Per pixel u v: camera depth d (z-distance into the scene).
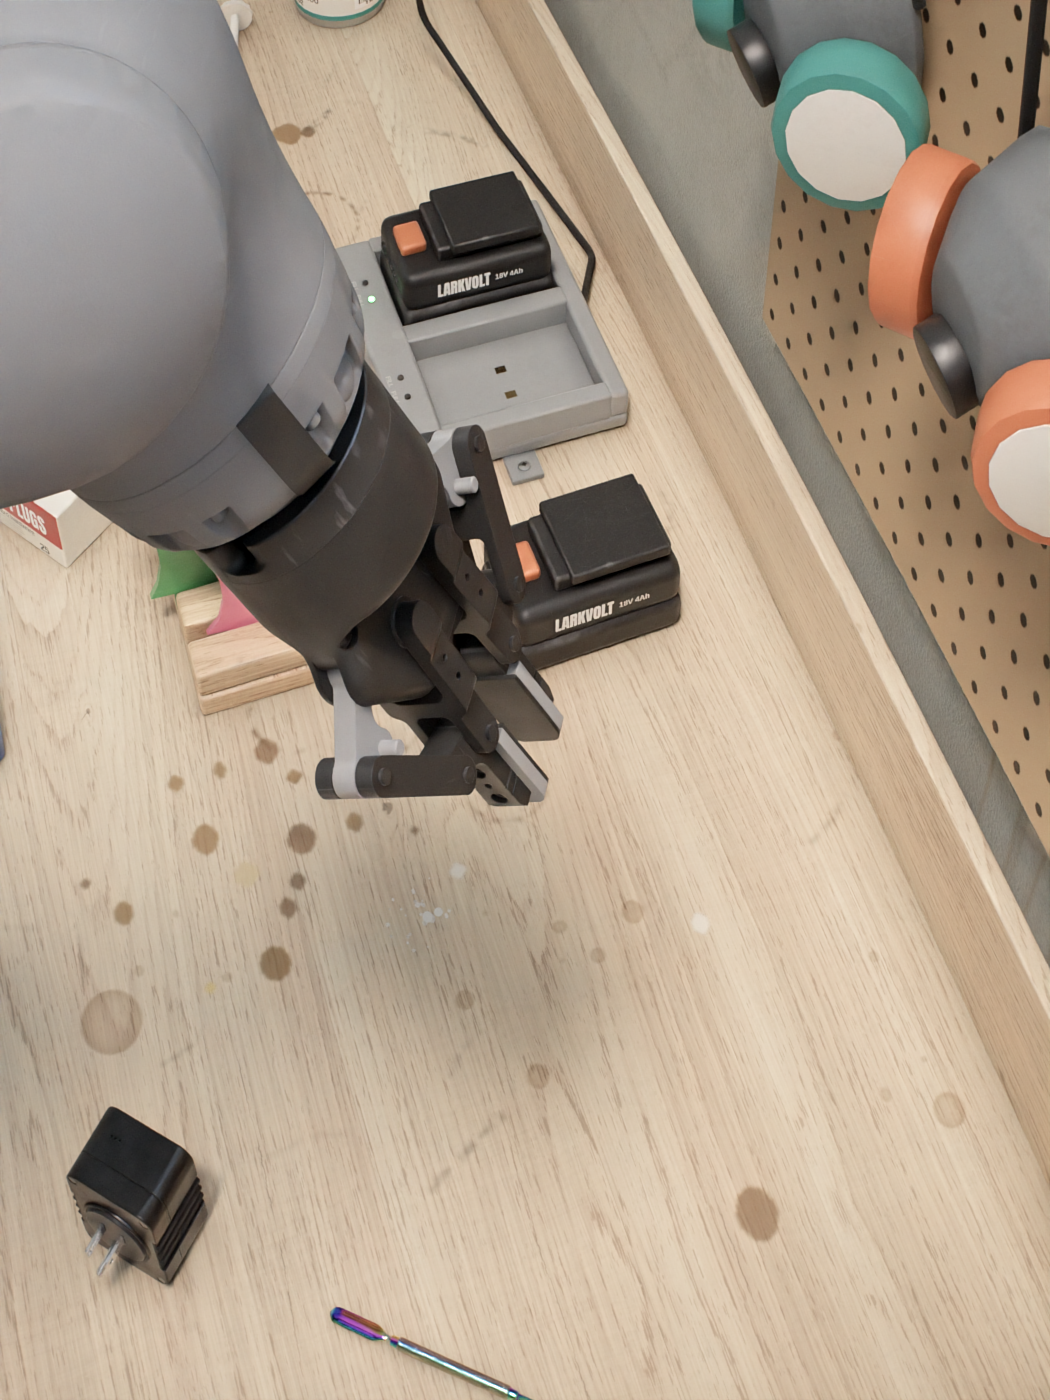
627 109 1.432
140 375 0.456
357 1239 1.014
